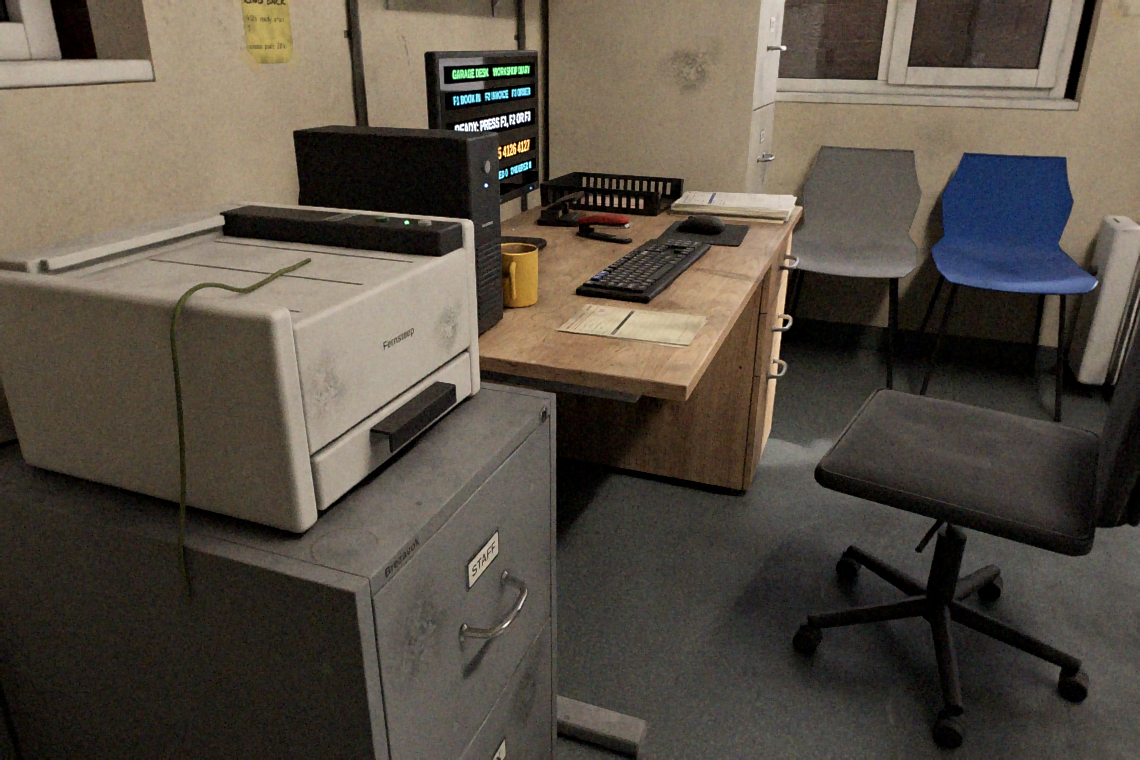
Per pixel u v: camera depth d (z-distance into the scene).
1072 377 3.044
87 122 1.102
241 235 1.043
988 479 1.376
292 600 0.737
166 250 0.971
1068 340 3.046
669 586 1.862
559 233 1.950
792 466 2.394
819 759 1.409
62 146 1.073
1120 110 2.733
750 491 2.260
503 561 1.014
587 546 2.010
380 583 0.741
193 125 1.271
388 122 1.762
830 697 1.544
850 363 3.172
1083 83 2.760
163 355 0.749
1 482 0.876
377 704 0.767
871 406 1.675
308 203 1.260
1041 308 2.926
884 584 1.869
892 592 1.842
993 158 2.869
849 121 3.052
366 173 1.202
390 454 0.894
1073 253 2.937
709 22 2.235
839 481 1.422
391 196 1.201
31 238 1.052
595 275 1.519
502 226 2.024
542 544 1.141
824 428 2.633
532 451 1.053
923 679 1.588
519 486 1.028
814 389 2.931
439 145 1.143
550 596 1.213
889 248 2.985
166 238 0.955
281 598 0.742
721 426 2.161
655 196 2.122
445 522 0.850
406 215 1.024
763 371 2.117
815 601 1.812
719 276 1.592
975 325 3.148
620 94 2.394
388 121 1.762
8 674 0.989
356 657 0.733
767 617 1.761
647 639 1.695
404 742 0.830
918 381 3.004
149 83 1.185
